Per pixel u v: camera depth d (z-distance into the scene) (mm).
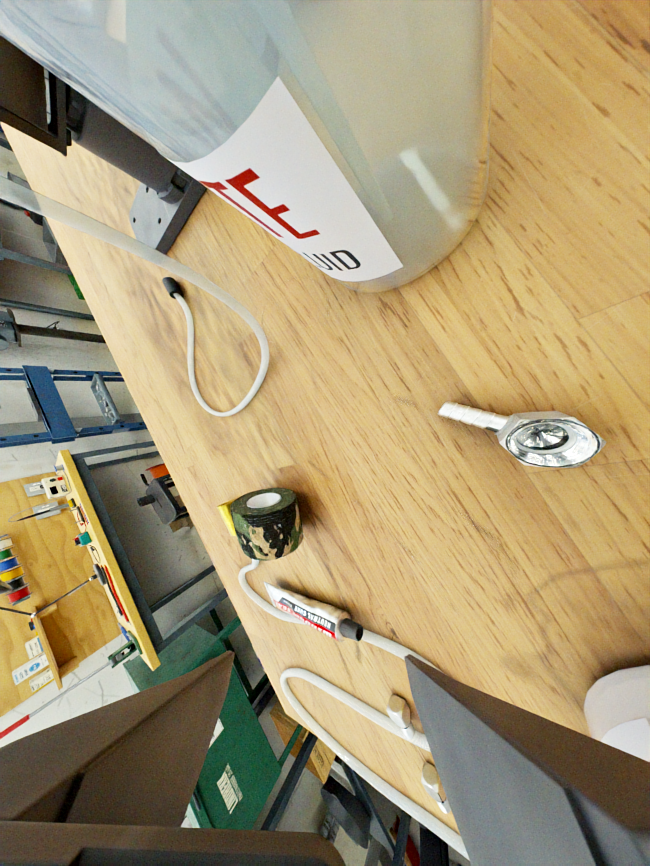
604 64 75
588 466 97
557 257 89
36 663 1167
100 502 1285
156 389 323
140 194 220
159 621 1614
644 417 86
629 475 91
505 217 95
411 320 123
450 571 142
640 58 71
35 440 1460
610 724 95
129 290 302
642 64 71
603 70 75
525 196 91
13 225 2217
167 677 1164
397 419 139
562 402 98
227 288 197
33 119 122
